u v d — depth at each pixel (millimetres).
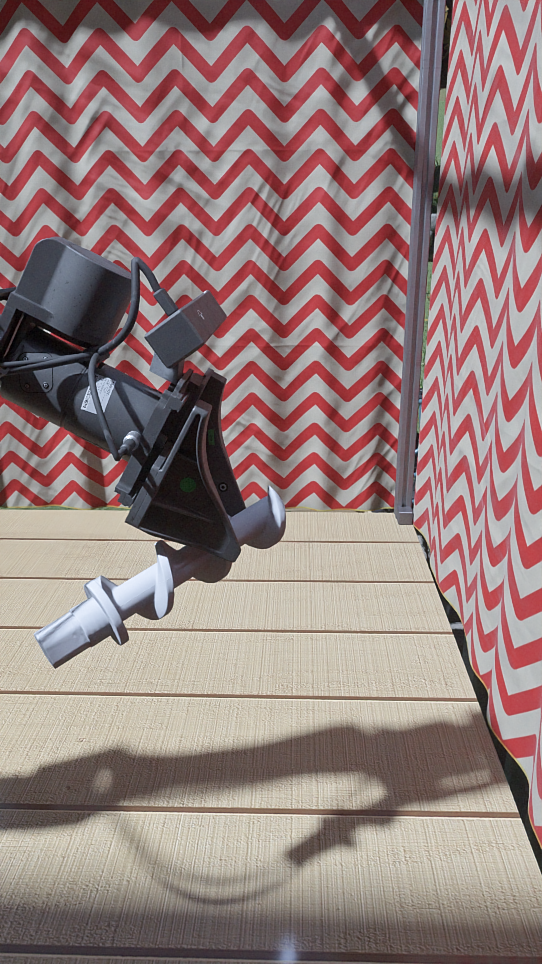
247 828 707
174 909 625
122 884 648
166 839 695
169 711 872
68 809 730
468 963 579
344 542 1314
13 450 1431
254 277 1296
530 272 738
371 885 646
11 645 1006
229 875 657
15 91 1209
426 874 657
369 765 786
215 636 1026
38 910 625
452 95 1094
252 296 1308
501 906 626
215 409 561
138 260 472
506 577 787
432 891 640
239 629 1043
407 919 615
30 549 1292
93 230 1283
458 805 733
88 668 955
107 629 502
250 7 1152
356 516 1426
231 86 1193
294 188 1254
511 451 803
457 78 1069
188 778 769
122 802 738
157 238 1276
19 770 781
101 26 1172
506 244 838
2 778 770
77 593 1143
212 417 563
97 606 501
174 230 1274
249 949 591
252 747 813
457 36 1064
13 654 986
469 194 979
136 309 475
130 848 685
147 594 518
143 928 608
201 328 461
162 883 649
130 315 476
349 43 1170
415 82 1191
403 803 736
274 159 1231
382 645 1003
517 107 798
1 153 1246
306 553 1273
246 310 1318
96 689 913
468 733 834
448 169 1124
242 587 1159
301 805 734
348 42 1169
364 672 944
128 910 624
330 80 1184
